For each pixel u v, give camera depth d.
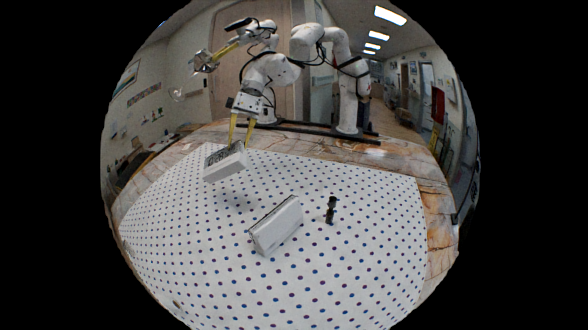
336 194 0.512
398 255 0.290
